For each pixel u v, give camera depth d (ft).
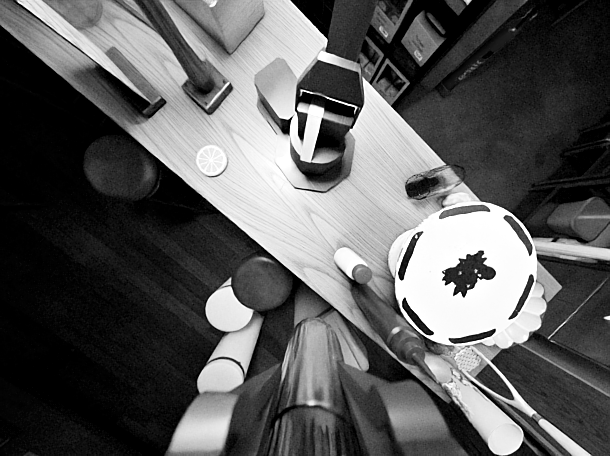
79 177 4.290
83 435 3.708
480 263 0.856
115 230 4.449
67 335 4.627
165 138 1.076
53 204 4.315
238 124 1.091
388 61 3.364
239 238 4.637
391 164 1.166
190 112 1.070
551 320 2.917
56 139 4.186
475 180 4.840
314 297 3.487
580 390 2.307
